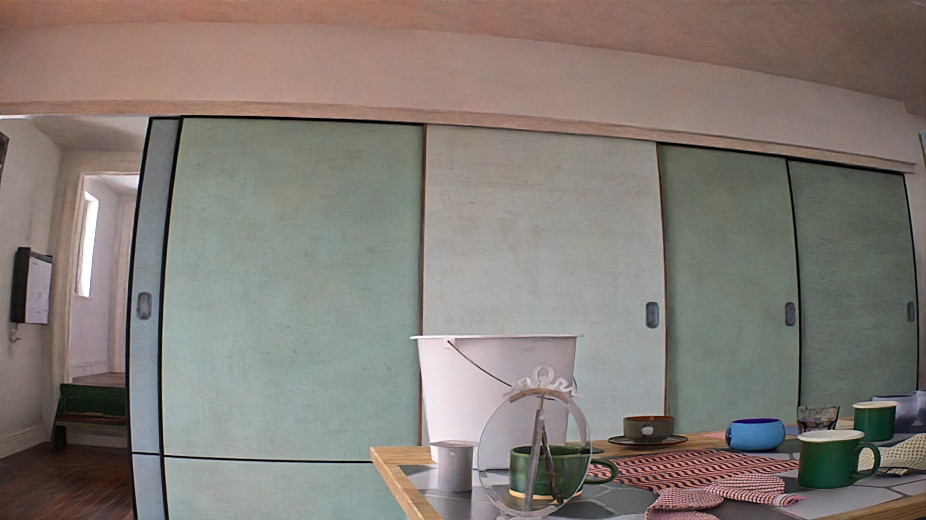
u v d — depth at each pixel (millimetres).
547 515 701
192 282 2699
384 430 2737
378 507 2672
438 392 1126
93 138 4500
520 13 2790
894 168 3418
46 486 2990
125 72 2691
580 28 2922
